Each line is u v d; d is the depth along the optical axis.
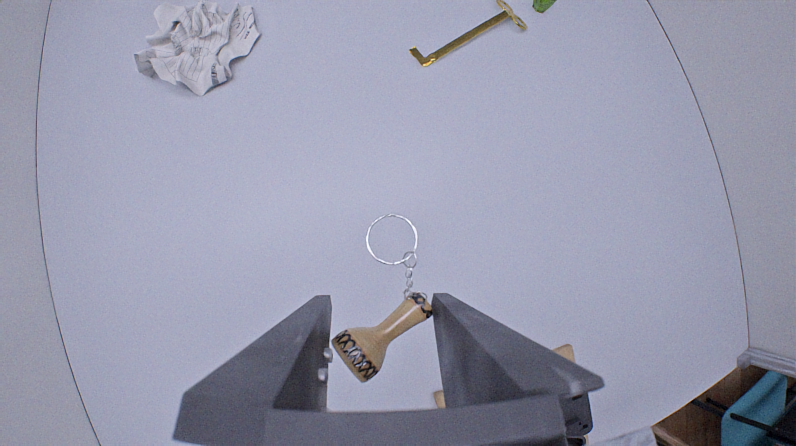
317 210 0.391
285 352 0.080
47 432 0.292
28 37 0.378
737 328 0.372
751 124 0.307
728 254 0.380
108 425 0.376
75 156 0.401
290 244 0.389
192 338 0.383
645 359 0.374
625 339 0.376
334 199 0.391
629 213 0.386
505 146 0.393
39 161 0.403
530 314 0.380
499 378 0.071
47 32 0.420
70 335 0.385
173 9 0.403
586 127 0.393
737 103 0.320
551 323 0.379
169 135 0.400
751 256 0.355
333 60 0.402
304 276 0.387
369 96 0.398
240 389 0.059
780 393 0.641
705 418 1.089
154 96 0.404
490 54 0.400
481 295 0.383
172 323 0.385
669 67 0.398
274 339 0.089
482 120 0.395
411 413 0.051
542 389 0.058
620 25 0.403
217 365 0.381
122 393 0.379
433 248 0.387
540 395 0.053
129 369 0.381
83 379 0.381
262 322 0.384
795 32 0.192
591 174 0.389
